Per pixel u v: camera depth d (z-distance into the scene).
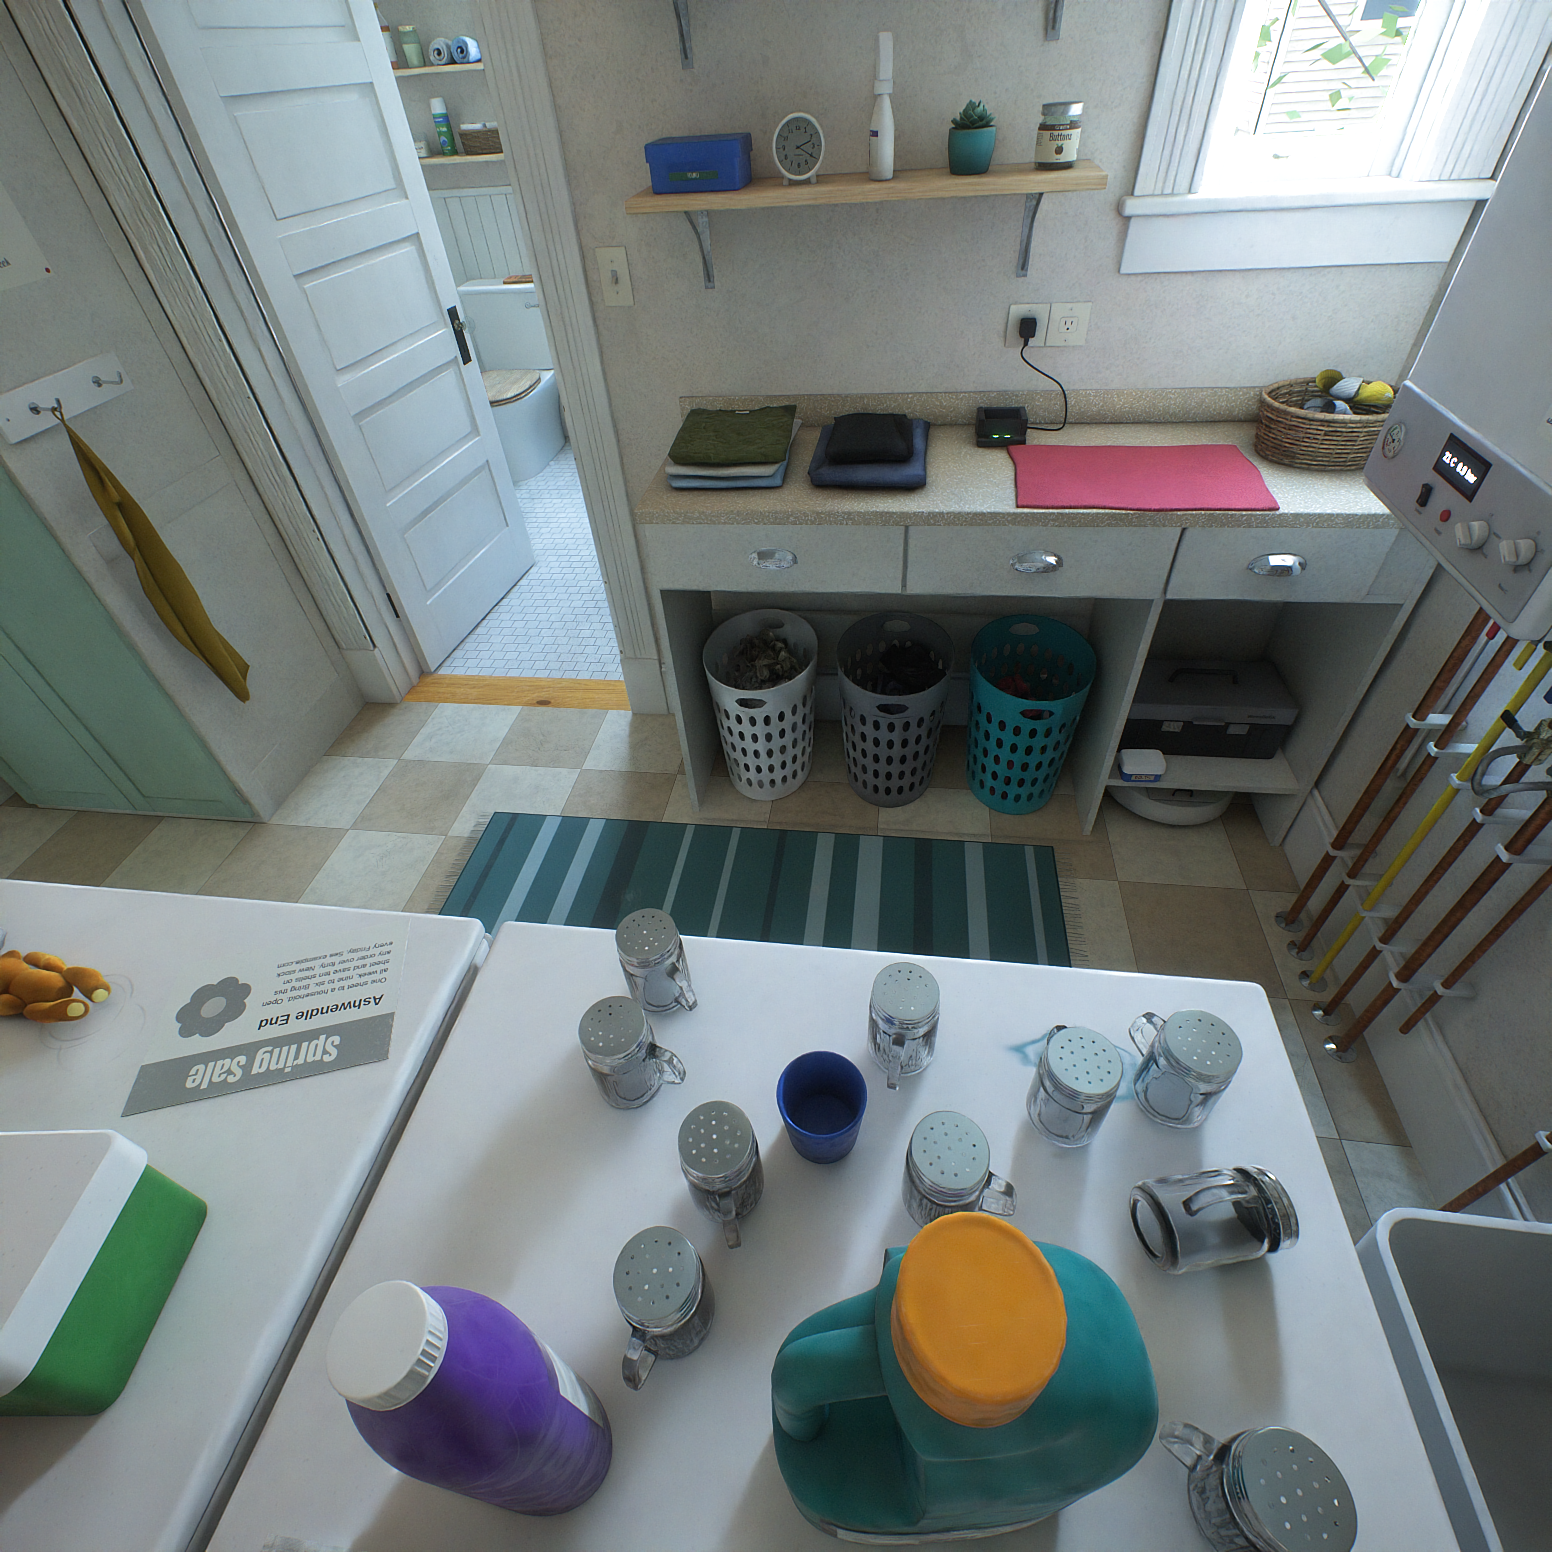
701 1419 0.476
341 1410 0.490
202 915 0.788
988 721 2.030
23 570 1.760
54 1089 0.660
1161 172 1.478
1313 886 1.744
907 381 1.804
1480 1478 0.732
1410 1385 0.565
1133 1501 0.438
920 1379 0.271
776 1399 0.331
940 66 1.435
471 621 2.993
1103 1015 0.651
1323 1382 0.471
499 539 3.103
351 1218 0.596
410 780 2.406
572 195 1.650
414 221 2.462
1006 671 2.218
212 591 2.087
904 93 1.467
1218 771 1.943
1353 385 1.491
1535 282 0.900
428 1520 0.450
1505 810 1.259
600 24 1.461
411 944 0.746
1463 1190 1.342
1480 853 1.366
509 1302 0.527
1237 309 1.623
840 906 1.953
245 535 2.183
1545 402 0.877
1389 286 1.563
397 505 2.541
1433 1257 0.654
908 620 2.160
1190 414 1.752
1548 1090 1.204
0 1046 0.693
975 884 1.978
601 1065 0.566
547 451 4.179
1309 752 1.853
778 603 2.251
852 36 1.425
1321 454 1.519
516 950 0.734
